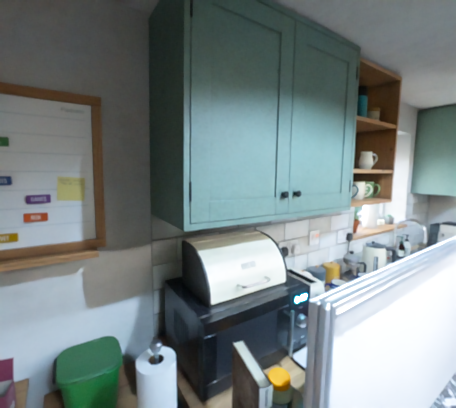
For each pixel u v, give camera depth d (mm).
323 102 975
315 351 444
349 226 1710
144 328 991
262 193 848
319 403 438
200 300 814
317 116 963
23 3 700
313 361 445
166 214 809
